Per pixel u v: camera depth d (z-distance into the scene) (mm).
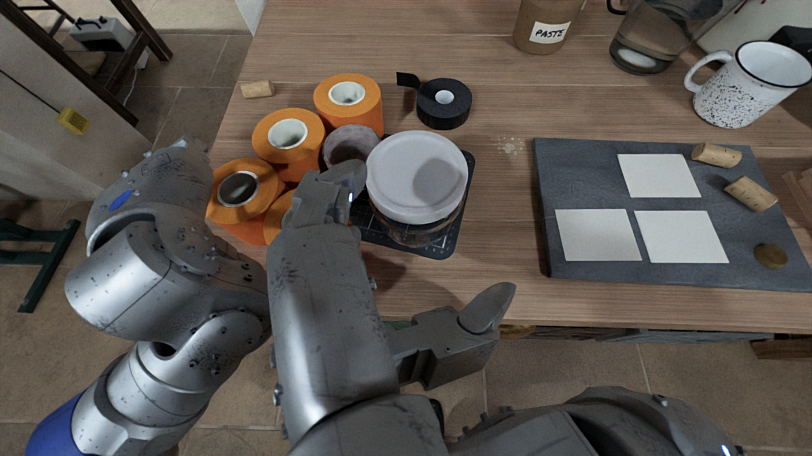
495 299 161
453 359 132
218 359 183
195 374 180
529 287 365
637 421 130
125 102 1738
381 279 371
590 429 123
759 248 364
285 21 581
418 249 384
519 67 522
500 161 441
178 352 175
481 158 444
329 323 104
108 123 1384
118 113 1569
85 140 1292
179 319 166
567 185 409
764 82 392
